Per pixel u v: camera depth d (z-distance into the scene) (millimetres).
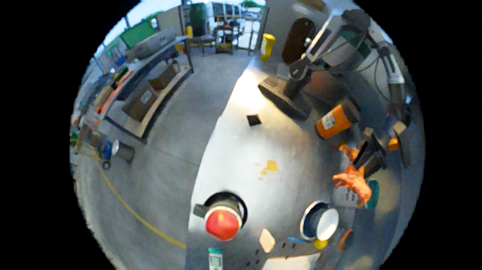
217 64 1793
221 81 1600
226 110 355
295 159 333
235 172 293
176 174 1037
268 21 380
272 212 268
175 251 666
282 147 340
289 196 290
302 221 247
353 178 154
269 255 213
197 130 1251
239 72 1754
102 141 766
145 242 556
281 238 240
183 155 1123
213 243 211
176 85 1468
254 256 209
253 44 3926
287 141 350
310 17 231
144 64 522
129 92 520
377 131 213
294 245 227
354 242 143
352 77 343
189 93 1432
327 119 309
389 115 78
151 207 818
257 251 213
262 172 303
